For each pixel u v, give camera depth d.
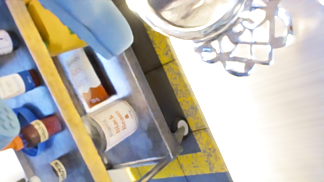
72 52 1.313
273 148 0.187
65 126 0.942
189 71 0.204
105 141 1.096
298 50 0.159
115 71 1.195
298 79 0.164
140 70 1.128
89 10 0.093
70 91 1.409
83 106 1.406
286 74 0.167
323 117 0.163
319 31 0.150
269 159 0.192
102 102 1.312
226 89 0.192
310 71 0.159
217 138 0.210
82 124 0.909
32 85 0.910
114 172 1.757
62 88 0.892
